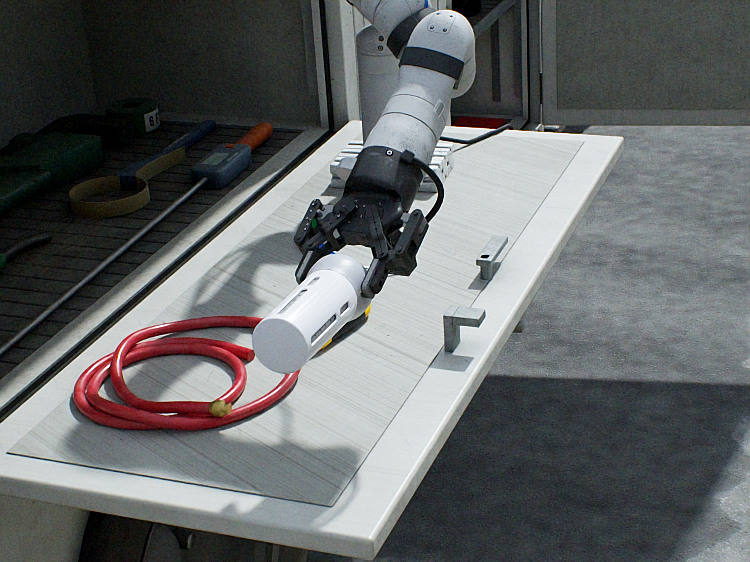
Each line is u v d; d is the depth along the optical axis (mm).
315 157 2419
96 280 2044
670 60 3779
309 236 1523
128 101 2676
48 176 2363
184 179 2405
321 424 1598
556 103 3892
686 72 3784
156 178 2419
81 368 1764
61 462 1563
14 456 1581
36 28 2598
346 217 1487
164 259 2100
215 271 2004
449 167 2297
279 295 1917
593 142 2399
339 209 1505
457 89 1609
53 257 2132
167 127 2670
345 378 1693
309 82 2620
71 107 2731
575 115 3896
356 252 2033
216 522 1457
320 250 1498
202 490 1493
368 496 1463
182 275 2003
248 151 2425
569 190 2206
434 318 1824
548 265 1984
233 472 1518
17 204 2347
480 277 1929
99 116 2589
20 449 1590
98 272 2041
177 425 1589
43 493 1531
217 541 2589
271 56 2626
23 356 1838
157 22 2684
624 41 3780
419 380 1679
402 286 1919
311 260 1480
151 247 2143
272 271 1991
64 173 2407
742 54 3735
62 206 2325
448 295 1884
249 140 2476
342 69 2564
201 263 2038
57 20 2659
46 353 1843
